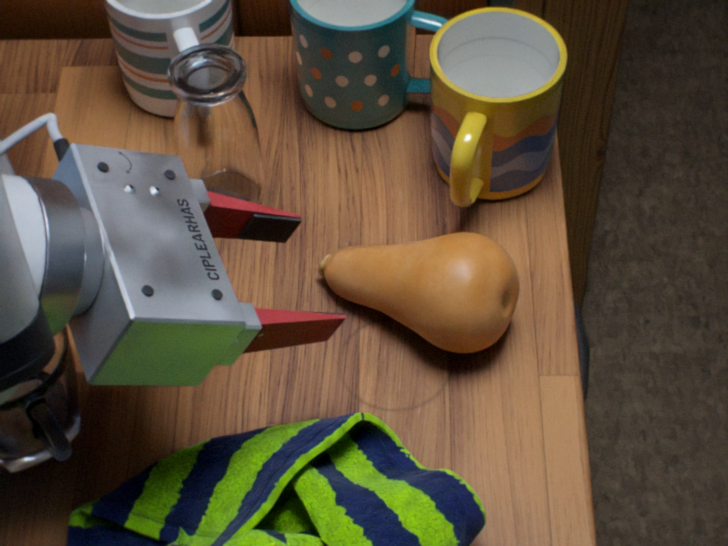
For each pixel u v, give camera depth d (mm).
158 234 728
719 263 2047
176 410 847
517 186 928
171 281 710
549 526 797
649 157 2170
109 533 795
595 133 1708
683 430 1882
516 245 917
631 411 1901
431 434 834
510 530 796
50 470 824
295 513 796
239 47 1030
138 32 925
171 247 726
